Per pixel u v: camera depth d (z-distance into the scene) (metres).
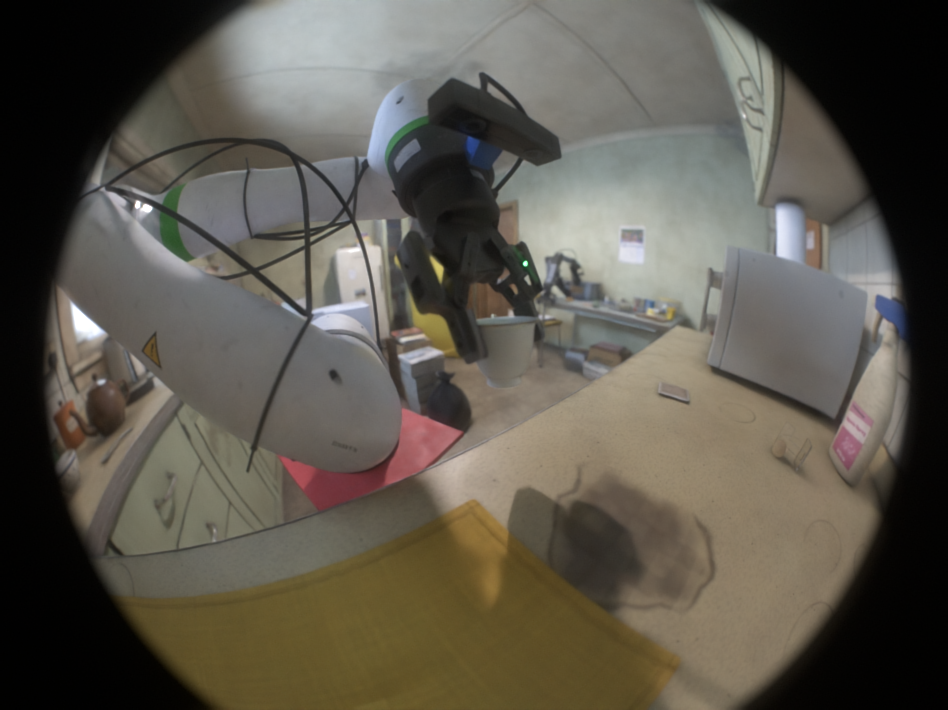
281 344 0.141
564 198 2.553
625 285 2.331
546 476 0.201
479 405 1.995
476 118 0.111
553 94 1.214
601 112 1.333
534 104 1.408
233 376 0.113
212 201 0.145
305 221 0.170
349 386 0.176
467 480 0.202
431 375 1.837
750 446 0.178
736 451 0.179
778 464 0.135
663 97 0.812
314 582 0.101
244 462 0.666
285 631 0.062
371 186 0.263
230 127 0.708
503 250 0.201
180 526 0.194
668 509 0.146
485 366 0.196
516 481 0.199
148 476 0.158
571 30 0.453
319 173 0.185
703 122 0.855
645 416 0.271
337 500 0.310
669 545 0.116
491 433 1.654
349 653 0.063
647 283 2.117
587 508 0.165
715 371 0.383
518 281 0.212
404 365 1.793
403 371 1.860
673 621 0.065
